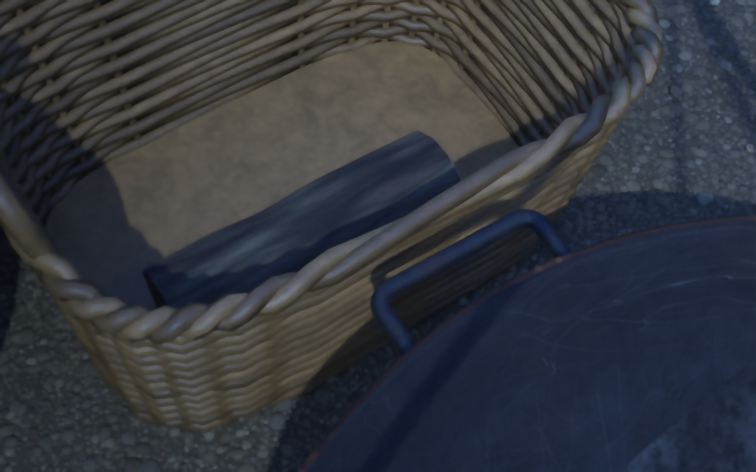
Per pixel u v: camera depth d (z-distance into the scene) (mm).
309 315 1054
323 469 836
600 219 1376
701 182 1417
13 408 1191
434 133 1386
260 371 1122
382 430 873
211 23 1288
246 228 1233
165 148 1333
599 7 1213
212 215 1302
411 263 1112
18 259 1263
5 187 937
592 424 976
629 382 986
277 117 1369
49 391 1203
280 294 987
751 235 969
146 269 1201
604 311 963
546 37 1291
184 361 1020
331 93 1394
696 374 1001
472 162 1375
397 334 899
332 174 1278
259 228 1230
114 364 1073
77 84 1231
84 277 1251
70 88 1229
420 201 1278
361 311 1131
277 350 1092
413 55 1433
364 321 1170
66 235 1270
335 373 1236
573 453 970
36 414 1191
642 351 987
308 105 1382
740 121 1465
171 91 1312
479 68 1404
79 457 1177
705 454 1003
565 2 1260
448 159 1298
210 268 1203
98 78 1241
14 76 1171
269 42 1349
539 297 927
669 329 990
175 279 1194
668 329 990
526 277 912
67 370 1215
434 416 908
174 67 1297
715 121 1460
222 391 1123
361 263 1012
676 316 988
